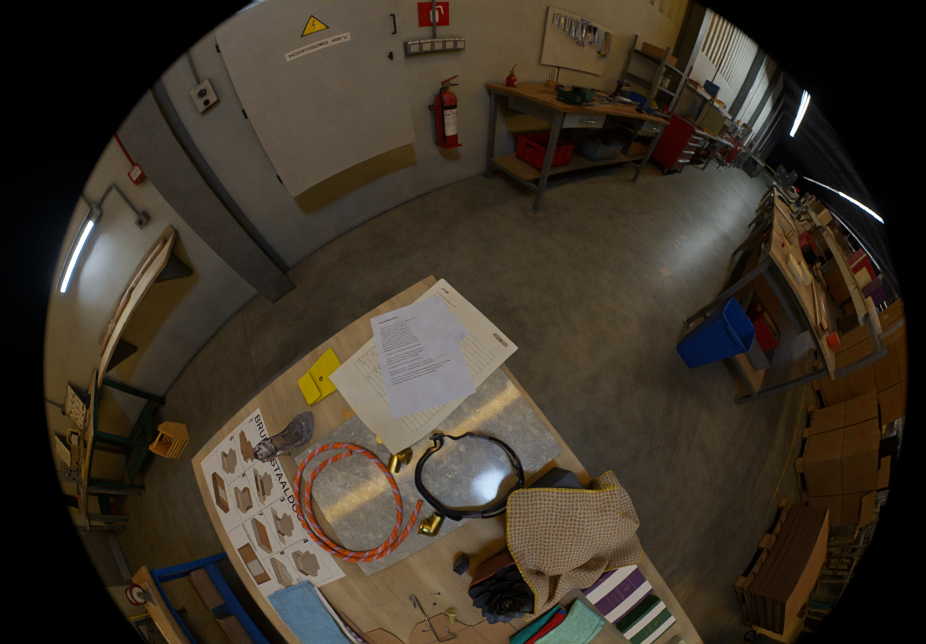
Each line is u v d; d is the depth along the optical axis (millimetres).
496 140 1598
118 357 509
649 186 2055
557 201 1790
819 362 1295
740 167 3937
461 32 572
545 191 1831
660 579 306
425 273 1509
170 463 1007
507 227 1655
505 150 1744
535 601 234
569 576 291
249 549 303
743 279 885
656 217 1843
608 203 1837
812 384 1325
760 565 702
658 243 1711
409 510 358
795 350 1479
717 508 1050
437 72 836
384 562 326
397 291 1466
